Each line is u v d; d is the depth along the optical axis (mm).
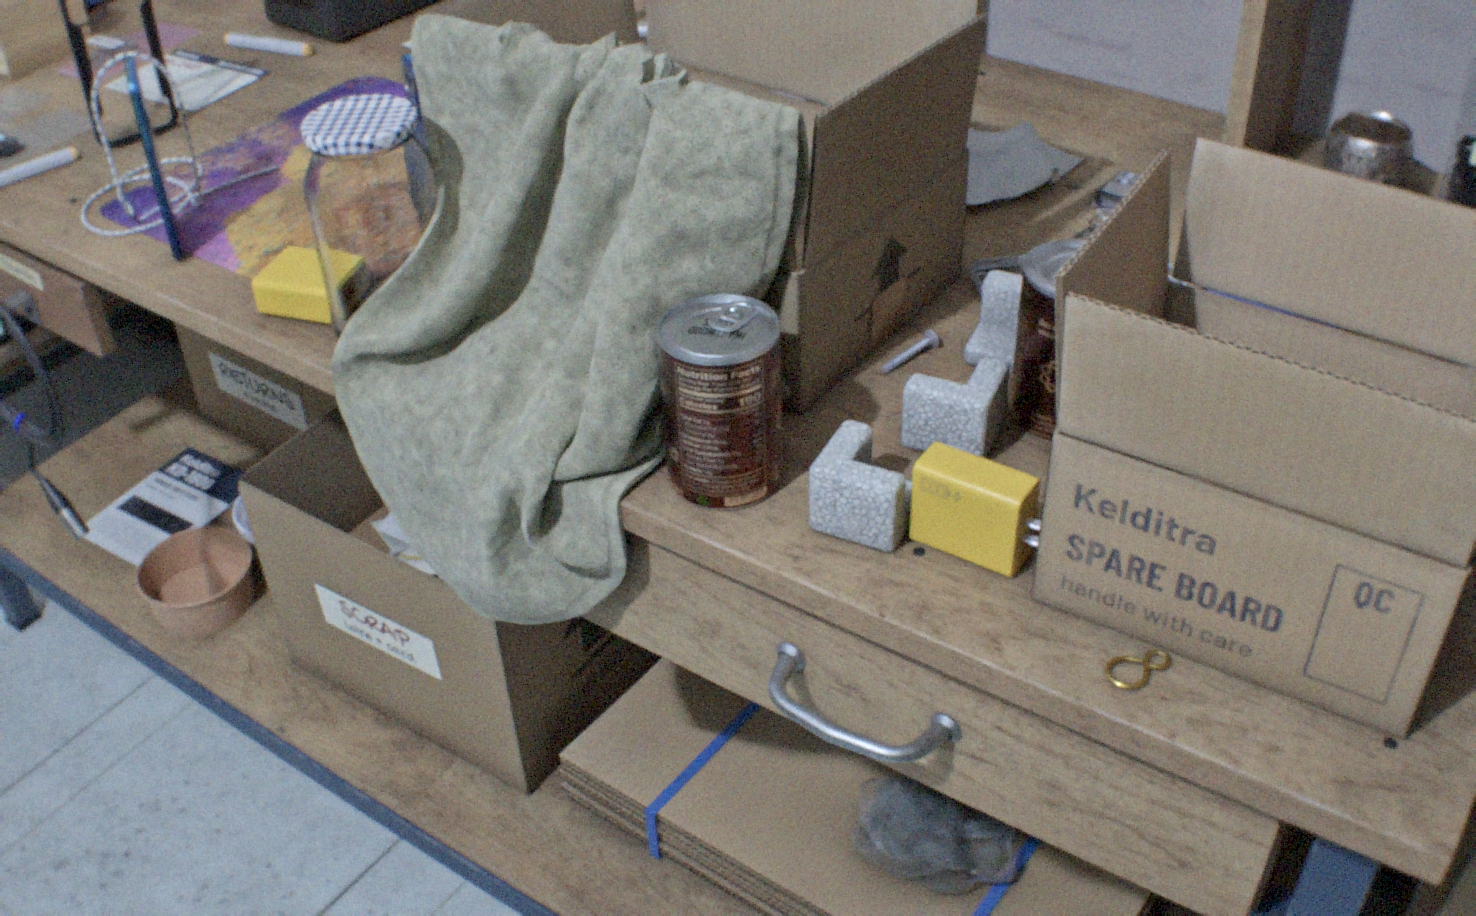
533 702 1513
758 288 933
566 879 1482
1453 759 745
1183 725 775
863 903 1364
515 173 952
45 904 1696
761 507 931
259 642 1765
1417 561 695
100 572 1872
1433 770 740
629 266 899
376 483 1086
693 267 908
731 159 882
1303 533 725
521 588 1025
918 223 1051
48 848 1766
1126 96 1412
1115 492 778
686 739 1535
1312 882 817
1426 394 842
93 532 1929
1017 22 1473
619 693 1669
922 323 1095
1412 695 738
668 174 890
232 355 1982
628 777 1494
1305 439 687
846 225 962
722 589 960
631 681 1685
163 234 1240
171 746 1905
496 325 1018
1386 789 732
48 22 1560
